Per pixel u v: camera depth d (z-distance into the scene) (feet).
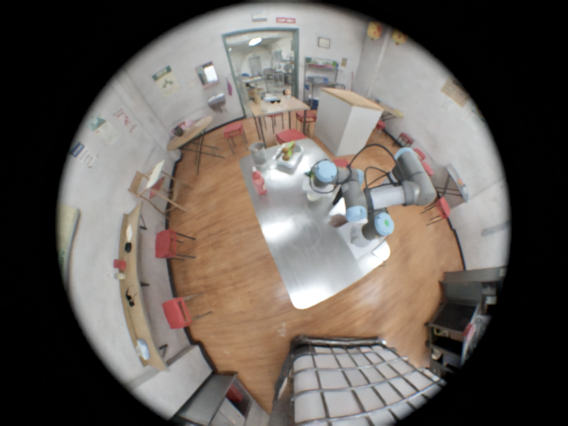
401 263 3.734
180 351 2.160
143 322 1.274
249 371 2.680
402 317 2.920
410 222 4.262
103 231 1.263
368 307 3.366
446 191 3.712
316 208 2.070
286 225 2.003
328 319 3.395
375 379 0.913
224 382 1.879
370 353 1.969
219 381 1.894
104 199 1.337
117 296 1.171
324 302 3.618
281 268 1.793
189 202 5.248
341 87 6.159
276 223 2.023
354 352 2.094
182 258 4.338
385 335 2.788
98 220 1.094
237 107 6.582
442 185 3.910
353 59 3.298
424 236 3.949
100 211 1.181
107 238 1.391
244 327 3.425
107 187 1.432
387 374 0.918
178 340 2.449
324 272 1.734
